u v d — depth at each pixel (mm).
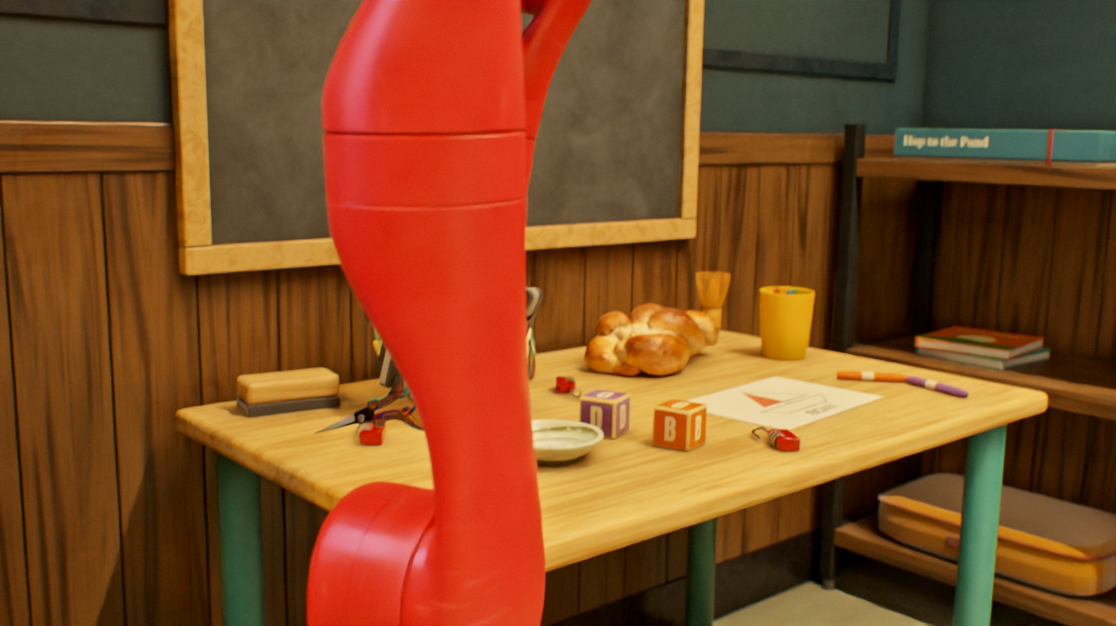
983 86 2006
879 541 1940
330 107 483
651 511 892
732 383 1347
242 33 1195
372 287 486
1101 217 1868
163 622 1238
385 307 486
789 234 1884
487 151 478
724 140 1737
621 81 1569
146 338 1181
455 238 478
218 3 1173
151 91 1152
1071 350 1929
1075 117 1887
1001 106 1984
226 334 1240
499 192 486
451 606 502
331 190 493
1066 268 1922
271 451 1034
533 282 1527
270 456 1022
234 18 1187
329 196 496
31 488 1125
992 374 1756
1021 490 1979
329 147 489
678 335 1418
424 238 474
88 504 1165
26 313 1098
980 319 2052
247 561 1187
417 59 459
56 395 1128
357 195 478
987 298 2037
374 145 469
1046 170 1643
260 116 1221
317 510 1349
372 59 464
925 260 2090
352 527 538
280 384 1163
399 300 482
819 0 1855
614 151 1579
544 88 783
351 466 993
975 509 1341
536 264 1524
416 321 482
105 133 1120
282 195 1252
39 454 1125
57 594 1156
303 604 1354
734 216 1784
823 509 2011
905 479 2170
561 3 749
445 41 460
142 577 1215
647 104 1609
